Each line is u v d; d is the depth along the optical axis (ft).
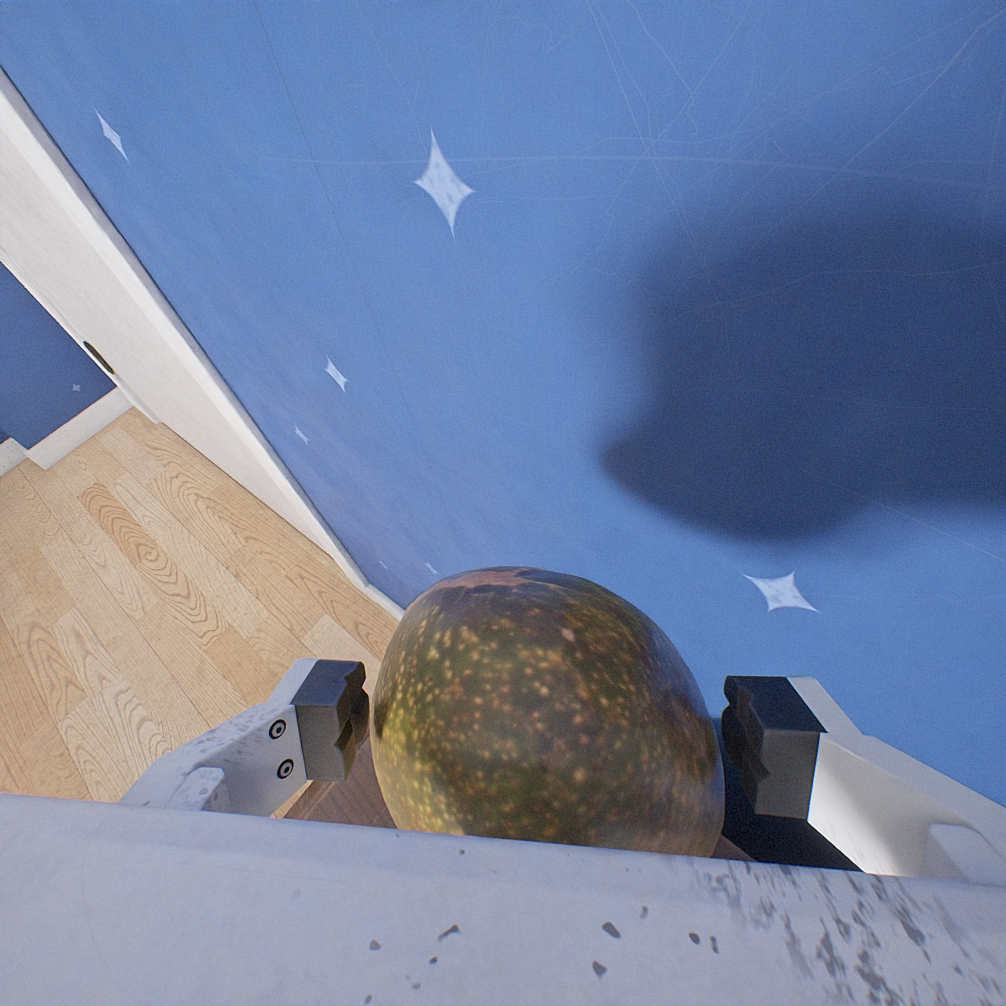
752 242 0.380
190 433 3.898
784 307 0.397
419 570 1.917
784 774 0.287
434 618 0.370
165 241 1.230
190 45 0.652
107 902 0.185
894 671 0.601
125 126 0.938
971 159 0.279
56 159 1.264
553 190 0.458
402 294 0.728
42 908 0.184
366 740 1.139
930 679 0.572
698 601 0.778
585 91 0.384
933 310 0.337
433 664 0.335
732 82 0.323
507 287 0.580
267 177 0.747
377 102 0.519
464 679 0.313
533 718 0.284
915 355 0.362
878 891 0.173
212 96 0.697
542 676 0.296
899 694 0.623
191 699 3.085
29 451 4.638
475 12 0.396
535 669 0.299
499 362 0.689
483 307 0.632
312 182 0.684
